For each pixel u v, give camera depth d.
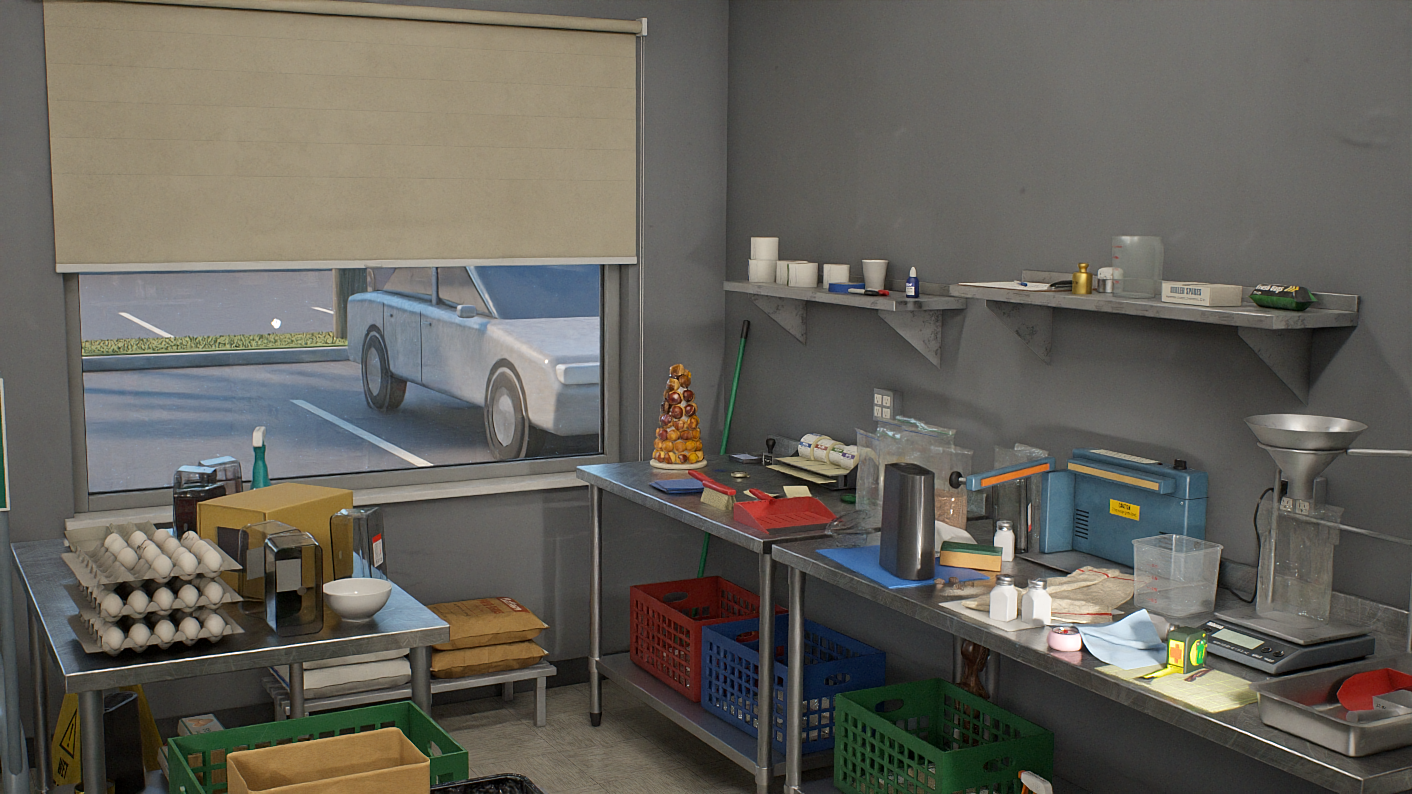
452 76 5.173
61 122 4.621
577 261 5.460
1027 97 4.236
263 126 4.900
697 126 5.646
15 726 2.614
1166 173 3.802
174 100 4.765
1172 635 2.989
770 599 4.169
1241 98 3.583
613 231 5.520
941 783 3.654
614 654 5.758
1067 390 4.163
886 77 4.808
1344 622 3.141
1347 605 3.357
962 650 4.187
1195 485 3.620
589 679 5.722
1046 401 4.240
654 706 4.821
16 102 4.571
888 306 4.422
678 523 5.822
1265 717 2.695
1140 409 3.927
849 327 5.070
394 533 5.296
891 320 4.543
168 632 3.050
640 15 5.482
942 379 4.646
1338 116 3.351
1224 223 3.649
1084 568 3.728
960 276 4.541
